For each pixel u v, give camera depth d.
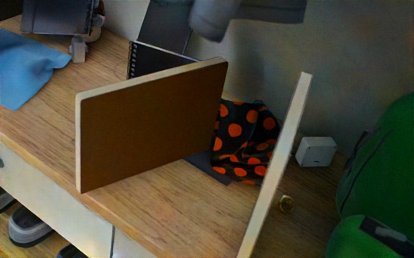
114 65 0.911
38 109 0.800
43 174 0.761
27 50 0.908
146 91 0.617
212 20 0.458
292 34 0.772
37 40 0.949
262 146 0.746
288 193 0.724
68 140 0.755
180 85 0.641
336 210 0.710
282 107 0.853
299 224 0.684
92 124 0.608
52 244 1.096
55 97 0.827
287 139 0.457
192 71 0.635
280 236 0.665
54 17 0.903
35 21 0.917
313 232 0.676
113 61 0.920
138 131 0.658
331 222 0.693
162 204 0.684
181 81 0.637
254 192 0.718
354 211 0.607
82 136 0.613
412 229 0.553
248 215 0.686
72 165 0.719
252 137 0.784
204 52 0.902
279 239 0.661
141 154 0.692
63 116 0.794
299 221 0.688
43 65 0.871
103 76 0.883
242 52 0.849
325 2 0.710
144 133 0.667
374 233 0.530
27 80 0.827
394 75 0.697
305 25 0.750
